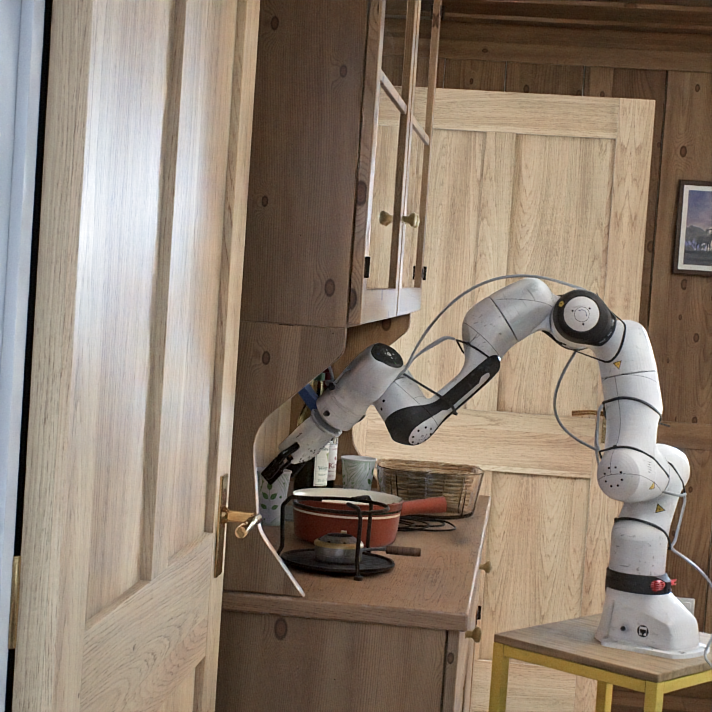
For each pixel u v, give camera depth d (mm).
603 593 4915
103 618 1755
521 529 4947
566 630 3278
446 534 3324
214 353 2340
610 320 3166
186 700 2321
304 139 2556
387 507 2852
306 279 2566
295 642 2594
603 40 5590
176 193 1957
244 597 2584
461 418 4938
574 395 4912
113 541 1829
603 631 3186
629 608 3157
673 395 5643
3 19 1428
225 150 2312
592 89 5617
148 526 1971
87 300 1597
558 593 4943
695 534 5656
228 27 2269
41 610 1574
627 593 3169
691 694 5670
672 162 5608
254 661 2602
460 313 4938
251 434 2586
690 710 5489
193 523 2278
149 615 1978
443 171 4924
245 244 2574
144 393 1926
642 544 3162
